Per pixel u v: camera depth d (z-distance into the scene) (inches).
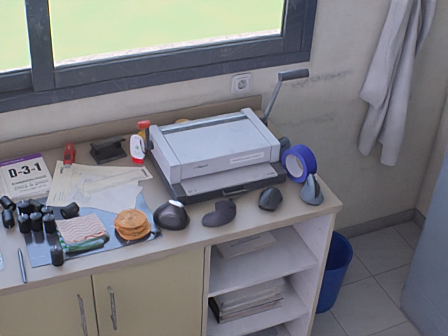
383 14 98.53
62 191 79.62
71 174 82.05
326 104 104.49
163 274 76.00
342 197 119.54
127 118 89.74
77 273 69.20
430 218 98.50
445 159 92.46
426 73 110.00
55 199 78.28
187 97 92.68
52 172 82.79
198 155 79.58
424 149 121.66
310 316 94.21
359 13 96.52
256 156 82.14
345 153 113.01
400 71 100.98
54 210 76.66
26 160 84.27
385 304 113.53
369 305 113.22
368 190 121.56
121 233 73.93
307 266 87.47
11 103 81.05
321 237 86.25
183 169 78.49
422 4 98.32
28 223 72.56
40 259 69.89
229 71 92.31
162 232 74.87
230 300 89.68
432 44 106.60
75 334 75.87
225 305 89.91
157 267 74.91
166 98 91.31
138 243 73.14
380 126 107.06
